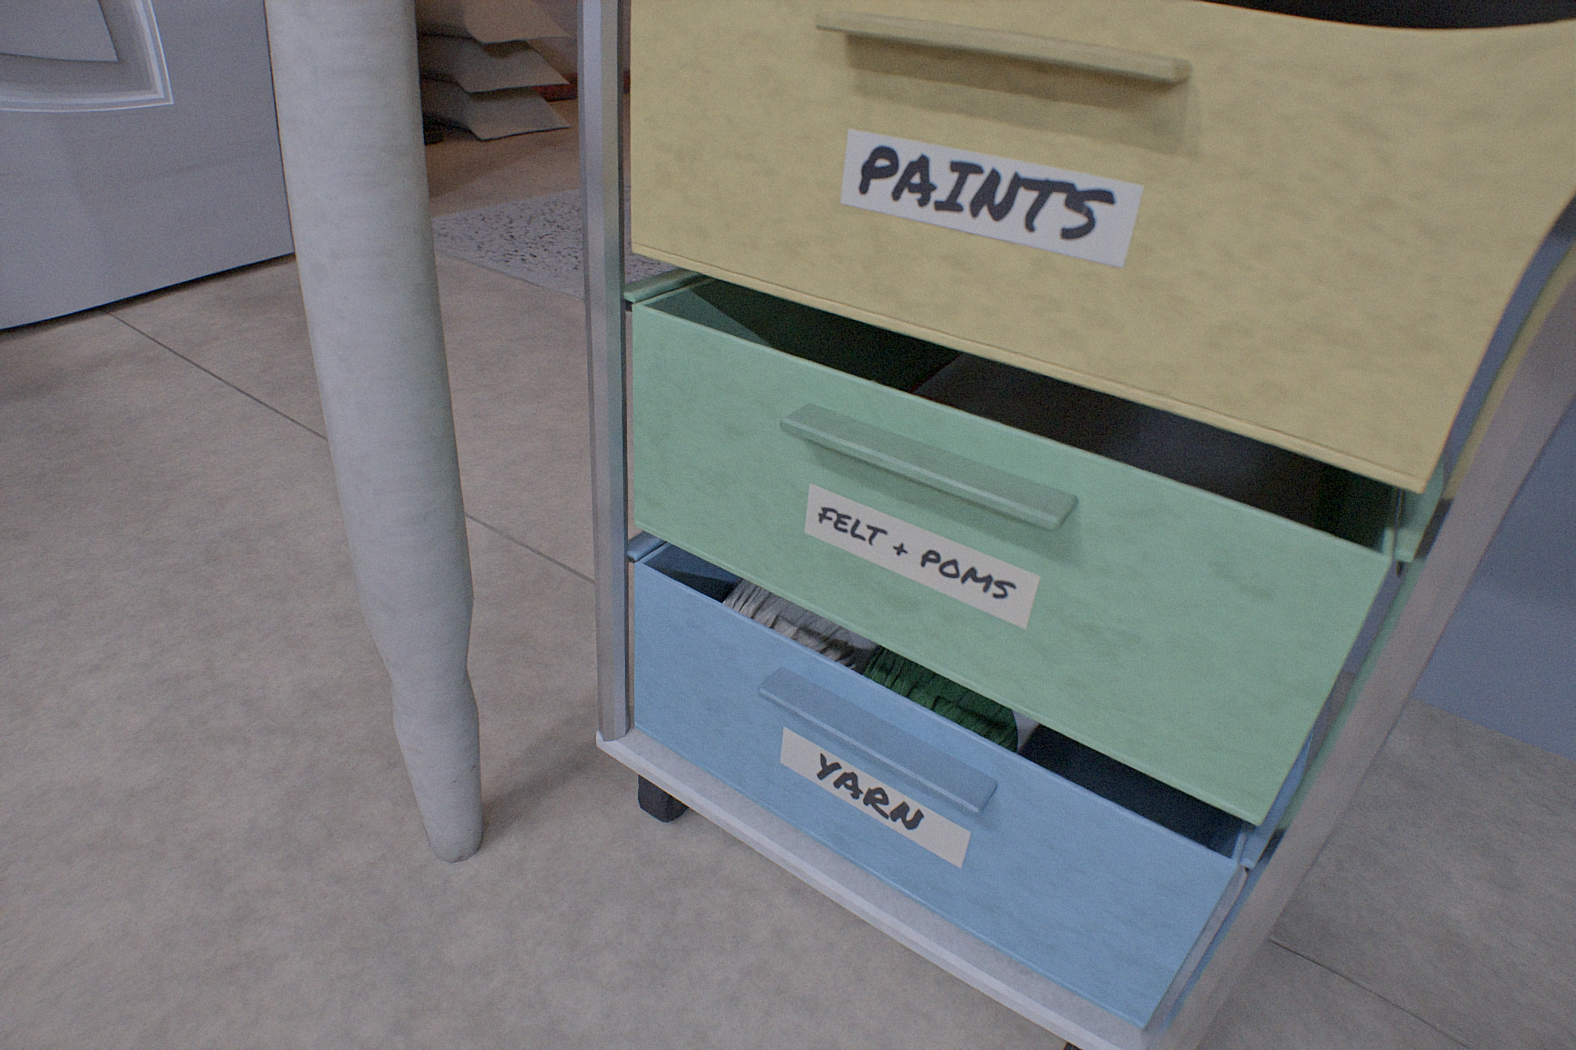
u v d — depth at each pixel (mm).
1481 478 206
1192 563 268
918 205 274
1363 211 208
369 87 284
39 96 972
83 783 495
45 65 966
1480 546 212
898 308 292
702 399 357
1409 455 222
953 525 311
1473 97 188
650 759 467
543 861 485
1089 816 325
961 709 400
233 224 1196
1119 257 247
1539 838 537
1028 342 271
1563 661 577
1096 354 261
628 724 482
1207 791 293
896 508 322
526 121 2229
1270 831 307
